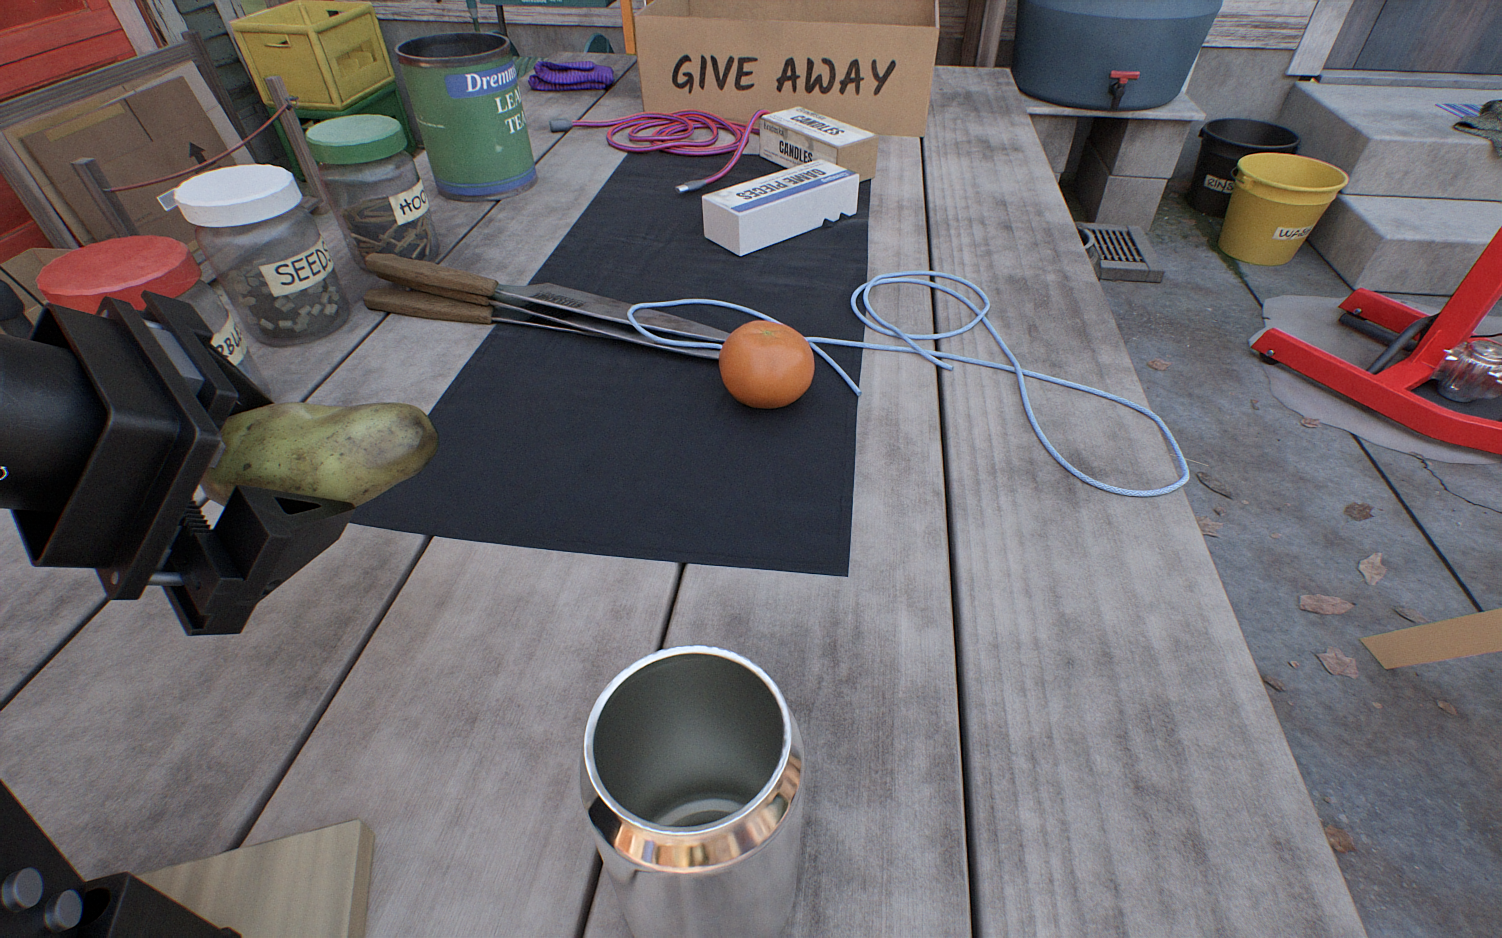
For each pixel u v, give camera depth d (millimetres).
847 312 606
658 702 251
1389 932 983
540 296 584
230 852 281
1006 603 390
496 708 345
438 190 786
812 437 489
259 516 262
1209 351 2015
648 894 207
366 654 366
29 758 327
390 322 596
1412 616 1360
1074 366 551
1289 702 1229
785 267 663
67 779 320
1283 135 2583
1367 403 1790
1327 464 1674
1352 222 2285
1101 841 301
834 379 537
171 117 2250
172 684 354
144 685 354
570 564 410
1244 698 348
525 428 496
